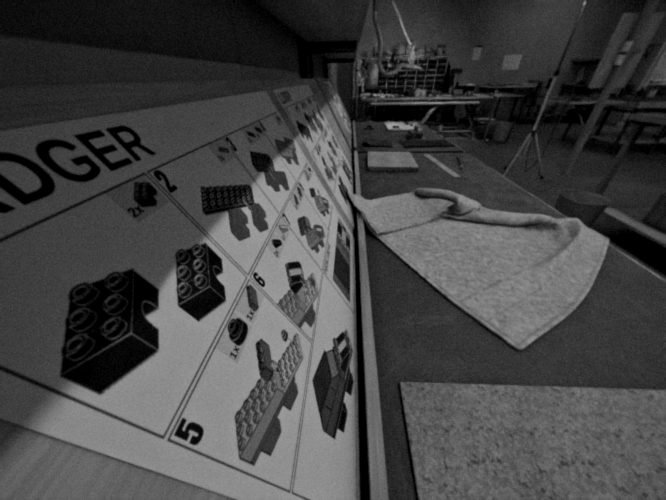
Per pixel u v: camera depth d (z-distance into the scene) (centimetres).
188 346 12.3
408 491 20.4
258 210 22.8
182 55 26.9
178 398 11.0
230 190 20.2
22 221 8.7
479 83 685.8
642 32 249.4
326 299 28.6
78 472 7.7
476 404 25.4
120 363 9.6
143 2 21.8
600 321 34.0
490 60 656.2
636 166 366.5
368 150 115.7
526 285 38.9
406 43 643.0
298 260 26.1
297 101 53.7
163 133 16.1
